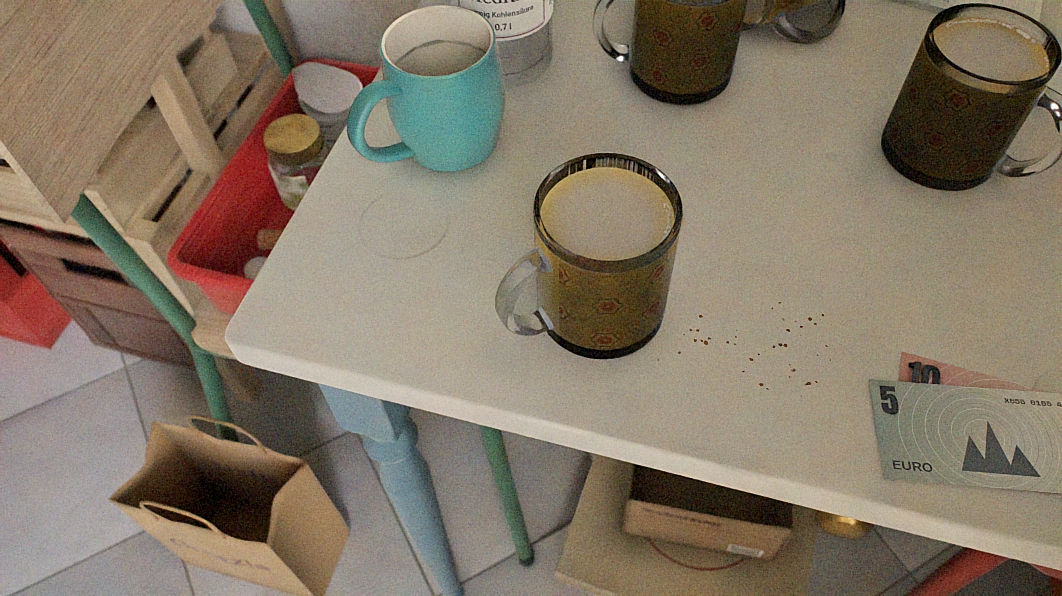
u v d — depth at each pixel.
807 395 0.475
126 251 0.773
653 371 0.487
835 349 0.492
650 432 0.465
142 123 0.998
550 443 1.273
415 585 1.153
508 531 1.194
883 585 1.134
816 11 0.681
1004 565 1.145
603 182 0.457
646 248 0.430
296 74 0.923
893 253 0.533
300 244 0.551
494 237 0.550
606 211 0.445
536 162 0.589
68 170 0.698
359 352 0.501
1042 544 0.422
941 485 0.441
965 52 0.513
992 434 0.456
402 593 1.147
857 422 0.464
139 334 1.298
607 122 0.611
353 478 1.249
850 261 0.530
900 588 1.131
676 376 0.485
